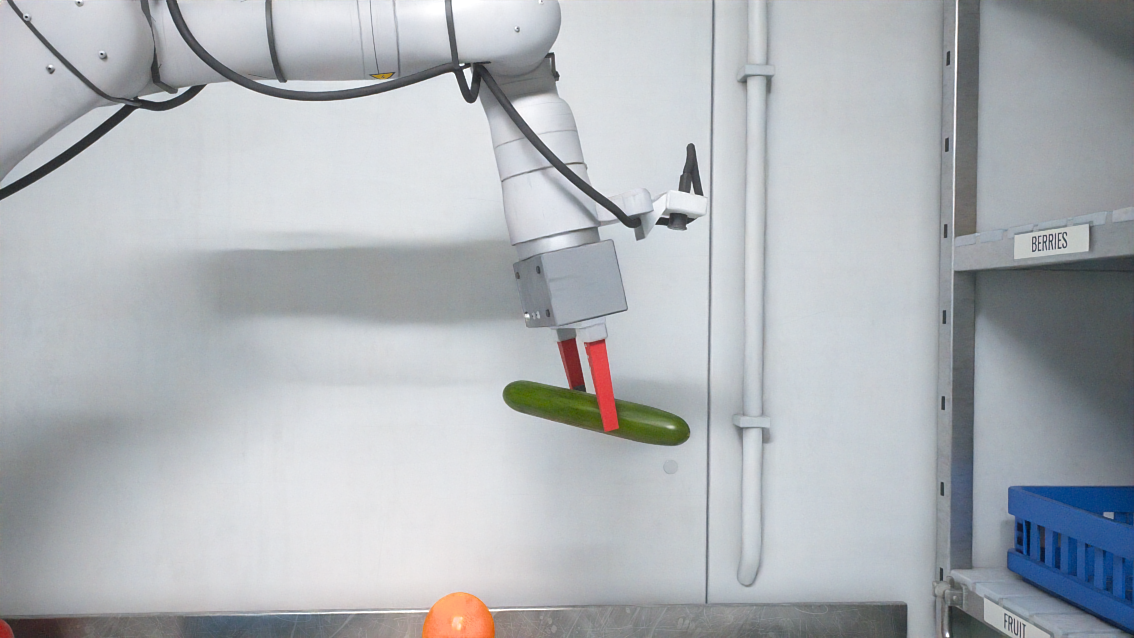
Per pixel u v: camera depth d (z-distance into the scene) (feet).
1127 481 3.760
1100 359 3.747
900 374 3.682
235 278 3.475
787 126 3.638
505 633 3.481
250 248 3.479
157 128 3.449
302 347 3.497
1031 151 3.718
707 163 3.614
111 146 3.437
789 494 3.650
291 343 3.494
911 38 3.675
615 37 3.582
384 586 3.528
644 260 3.597
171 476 3.463
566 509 3.581
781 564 3.650
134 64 2.179
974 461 3.709
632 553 3.603
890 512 3.683
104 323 3.440
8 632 3.081
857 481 3.672
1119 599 2.842
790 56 3.637
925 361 3.690
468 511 3.551
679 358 3.611
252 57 2.367
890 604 3.600
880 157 3.669
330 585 3.512
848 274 3.662
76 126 3.426
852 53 3.656
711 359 3.624
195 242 3.463
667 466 3.607
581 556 3.587
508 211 2.465
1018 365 3.720
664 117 3.599
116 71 2.154
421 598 3.540
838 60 3.652
